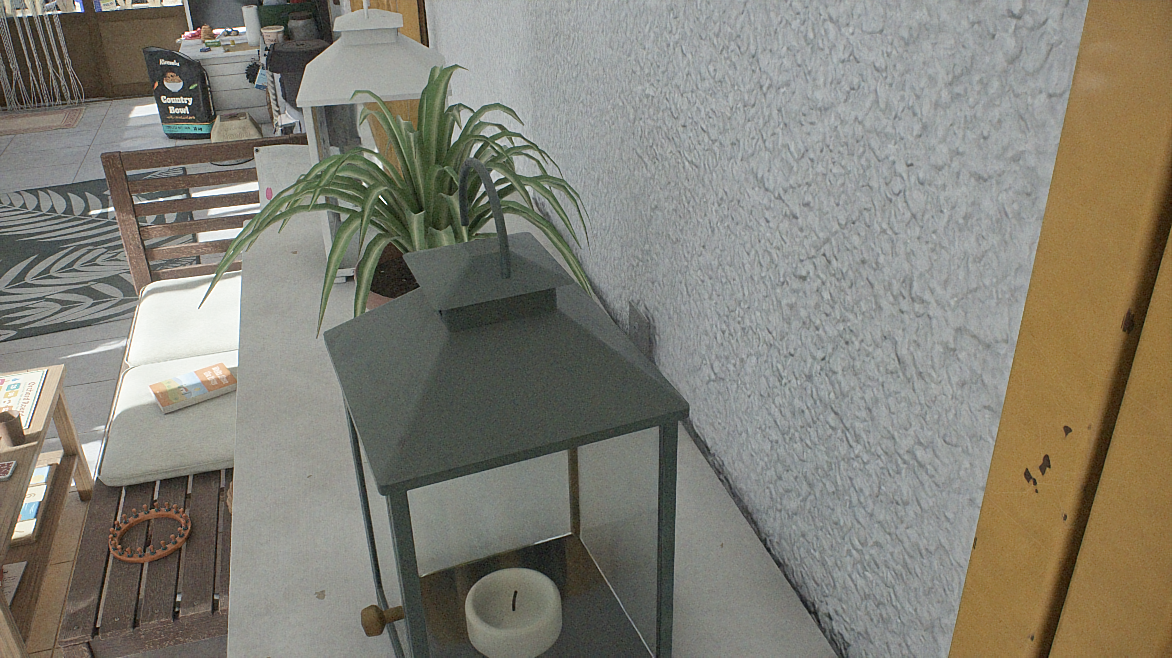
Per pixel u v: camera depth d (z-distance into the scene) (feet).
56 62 21.882
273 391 2.536
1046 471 0.861
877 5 1.365
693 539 2.005
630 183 2.585
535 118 3.568
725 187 1.977
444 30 5.426
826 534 1.773
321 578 1.928
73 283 13.848
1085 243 0.775
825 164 1.570
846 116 1.489
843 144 1.508
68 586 8.524
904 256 1.397
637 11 2.321
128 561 6.870
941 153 1.275
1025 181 1.131
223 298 9.945
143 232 10.307
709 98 1.988
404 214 2.332
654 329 2.590
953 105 1.234
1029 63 1.095
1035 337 0.849
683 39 2.072
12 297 13.500
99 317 12.916
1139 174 0.712
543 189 2.191
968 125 1.212
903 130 1.347
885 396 1.499
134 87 22.418
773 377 1.889
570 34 2.942
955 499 1.361
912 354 1.411
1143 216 0.716
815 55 1.551
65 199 16.786
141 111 21.473
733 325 2.054
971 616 1.007
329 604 1.865
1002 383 1.221
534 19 3.349
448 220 2.232
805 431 1.786
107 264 14.389
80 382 11.509
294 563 1.967
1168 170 0.694
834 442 1.687
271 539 2.032
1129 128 0.714
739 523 2.045
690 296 2.281
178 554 6.952
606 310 3.010
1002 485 0.925
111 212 16.202
